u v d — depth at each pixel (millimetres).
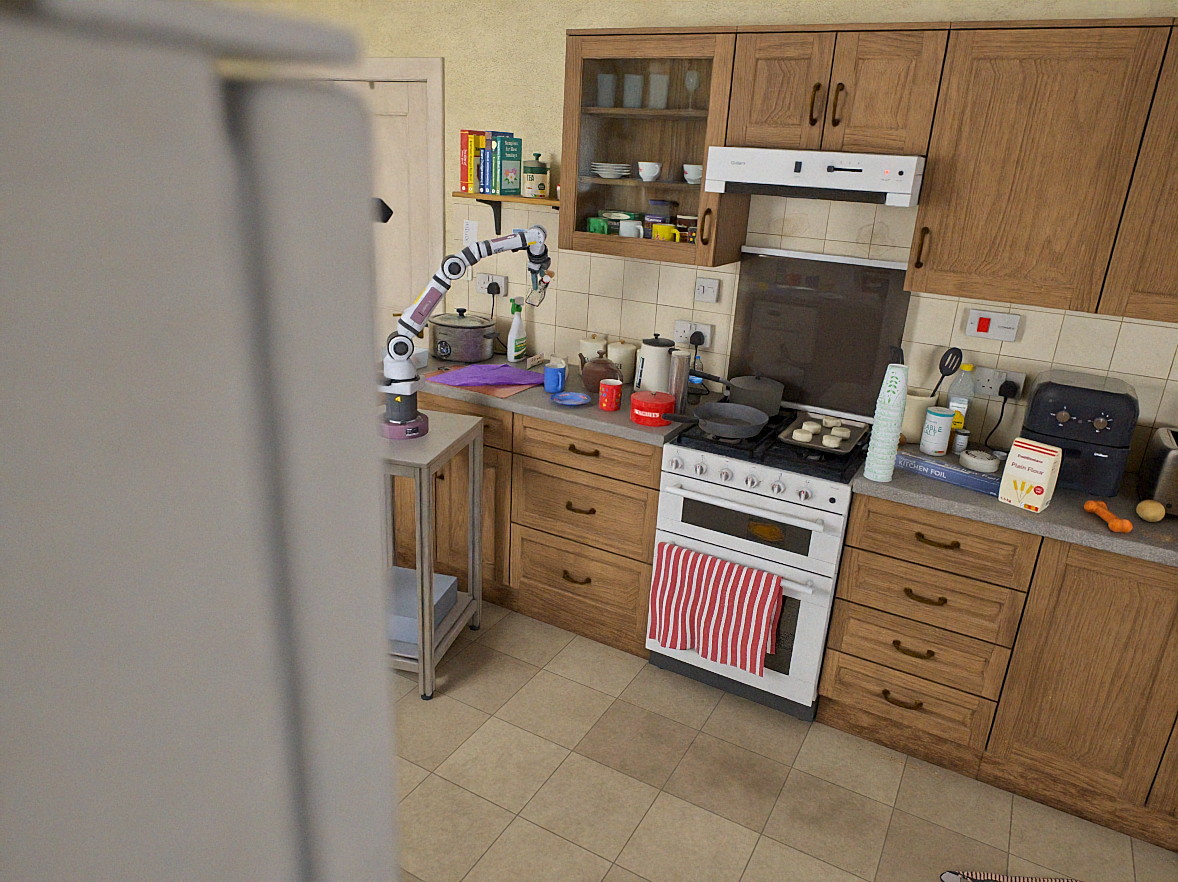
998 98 2144
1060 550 2128
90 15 190
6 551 197
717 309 3017
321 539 292
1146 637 2085
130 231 208
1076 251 2157
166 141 211
